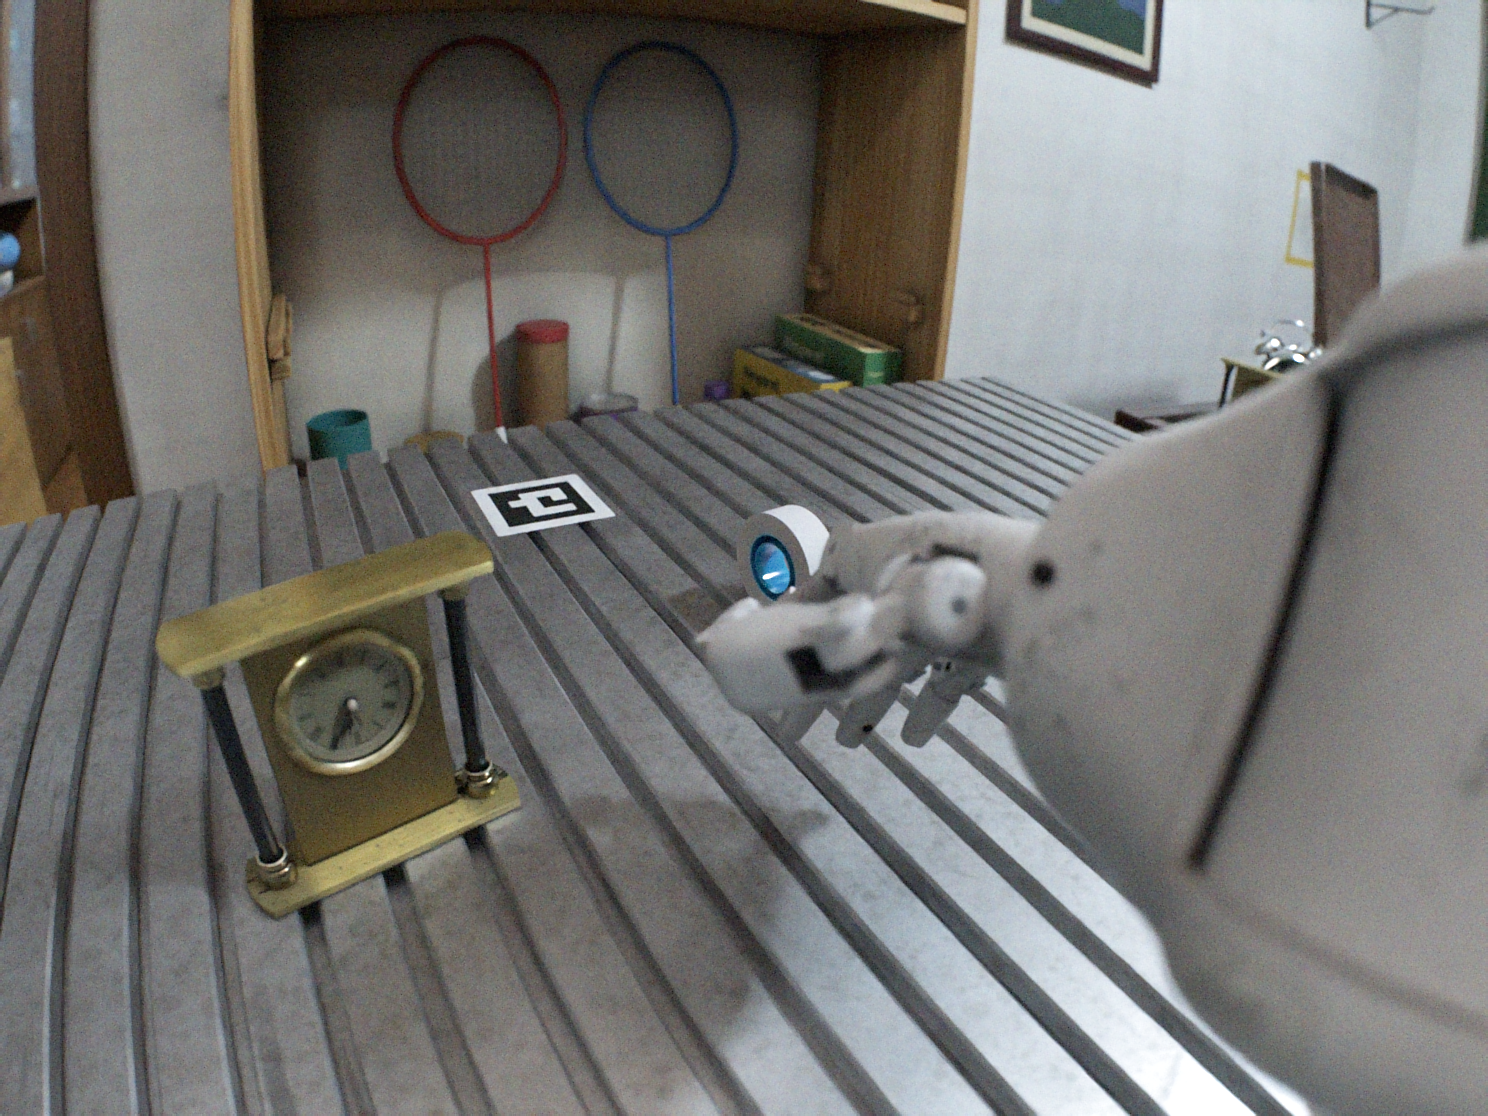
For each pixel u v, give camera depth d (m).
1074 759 0.121
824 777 0.339
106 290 0.783
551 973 0.246
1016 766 0.343
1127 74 1.295
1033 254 1.390
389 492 0.564
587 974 0.246
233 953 0.245
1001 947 0.258
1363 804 0.064
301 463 0.977
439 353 1.002
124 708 0.335
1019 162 1.289
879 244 1.031
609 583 0.466
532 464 0.631
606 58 0.922
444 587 0.253
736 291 1.151
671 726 0.362
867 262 1.061
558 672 0.411
